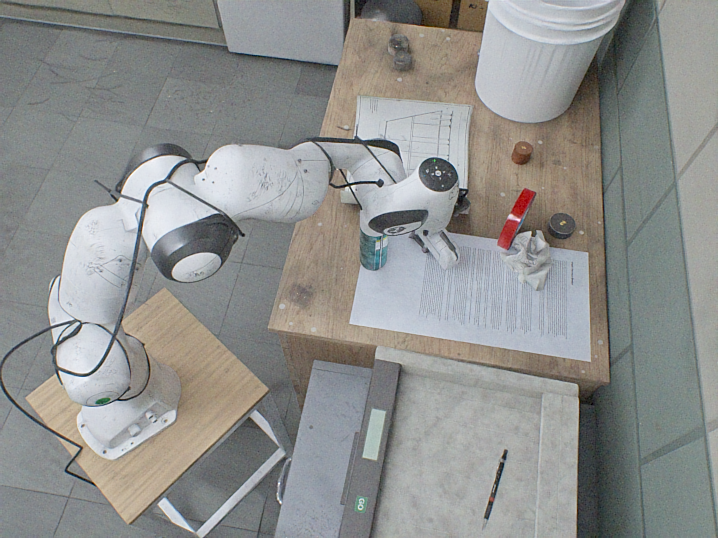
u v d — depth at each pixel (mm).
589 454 1230
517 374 1069
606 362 1235
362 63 1669
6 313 2152
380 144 1074
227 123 2615
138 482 1222
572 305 1299
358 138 1056
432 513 994
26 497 1844
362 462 992
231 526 1807
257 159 827
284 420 1969
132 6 2675
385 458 1037
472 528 983
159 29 2846
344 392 1290
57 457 1903
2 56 2808
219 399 1309
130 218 825
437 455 1041
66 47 2844
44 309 2161
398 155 1092
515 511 997
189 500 1842
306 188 877
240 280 2227
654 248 1110
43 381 2027
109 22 2862
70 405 1300
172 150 857
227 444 1928
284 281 1323
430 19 2761
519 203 1260
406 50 1681
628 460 1083
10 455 1906
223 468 1890
